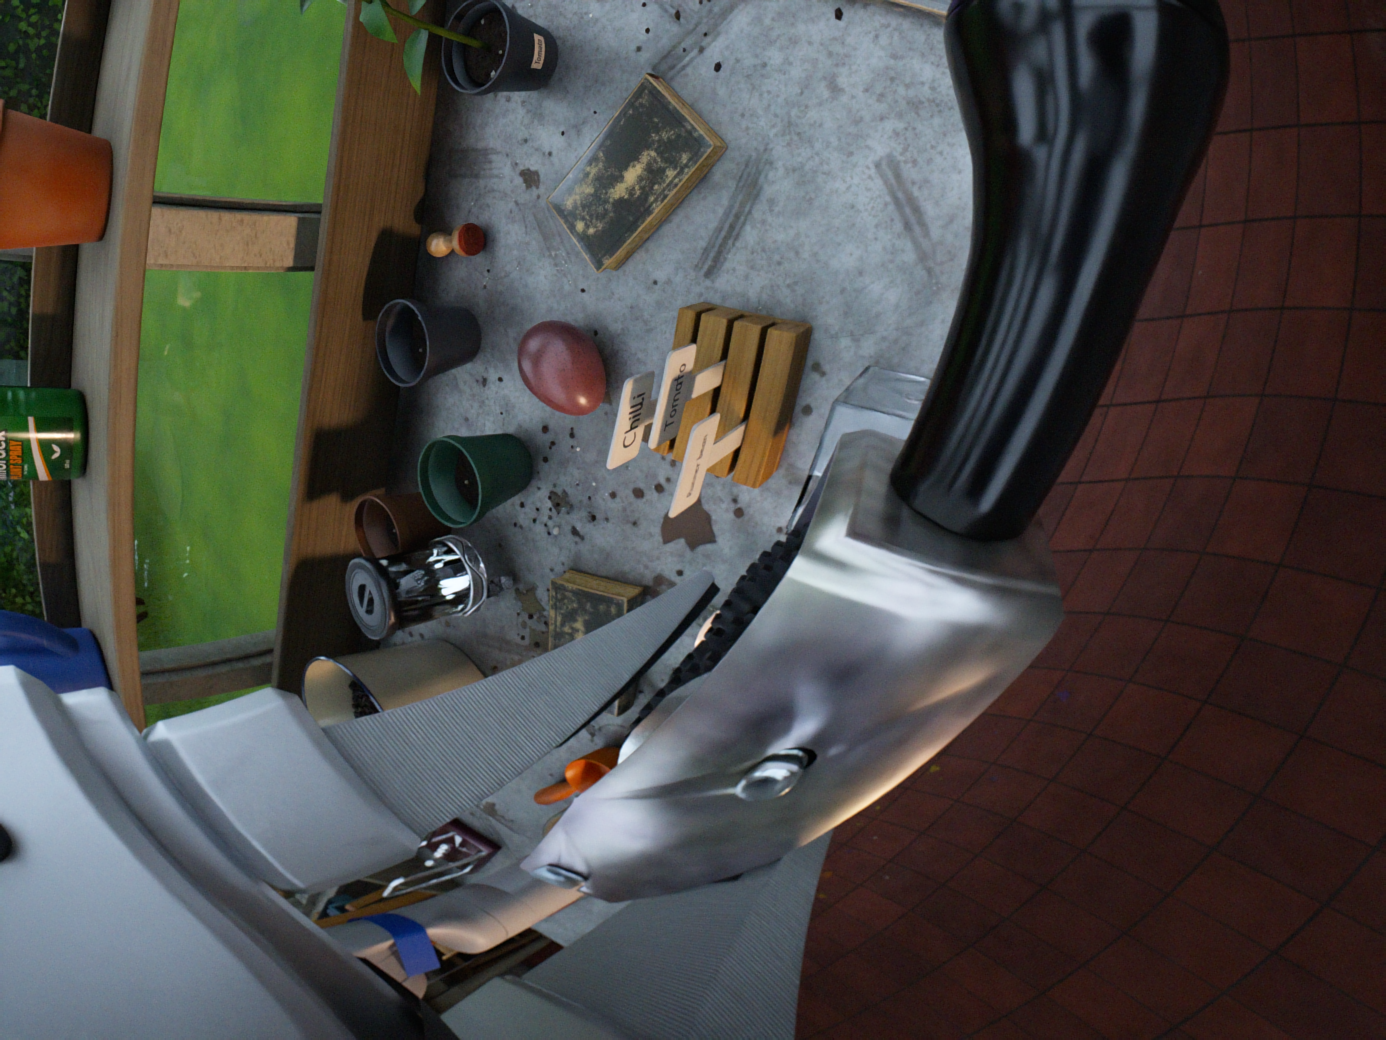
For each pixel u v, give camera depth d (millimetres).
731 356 304
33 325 419
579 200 438
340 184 569
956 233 233
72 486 412
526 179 515
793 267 313
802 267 309
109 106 400
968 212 229
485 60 505
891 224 268
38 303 423
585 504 387
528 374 398
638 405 293
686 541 311
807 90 328
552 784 275
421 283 603
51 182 328
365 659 406
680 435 315
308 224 641
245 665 552
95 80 460
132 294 323
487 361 508
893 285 258
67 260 439
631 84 443
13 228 316
